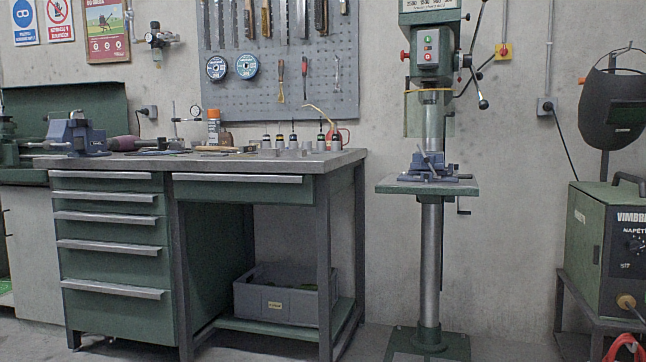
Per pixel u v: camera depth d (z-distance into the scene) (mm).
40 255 1941
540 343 1855
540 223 1788
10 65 2573
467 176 1396
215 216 1905
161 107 2284
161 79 2259
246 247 2174
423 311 1726
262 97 2061
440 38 1305
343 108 1946
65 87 2358
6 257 2530
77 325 1793
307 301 1738
